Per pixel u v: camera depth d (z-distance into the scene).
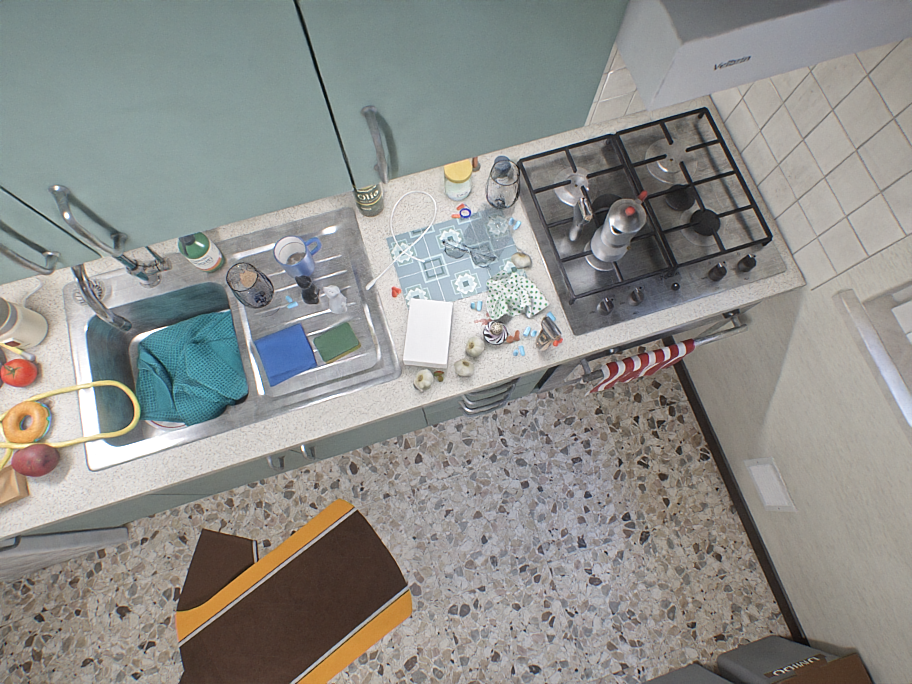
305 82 0.658
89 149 0.654
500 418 2.221
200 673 1.966
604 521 2.120
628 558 2.086
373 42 0.634
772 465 1.823
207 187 0.780
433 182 1.503
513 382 1.465
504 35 0.686
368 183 0.891
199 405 1.474
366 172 0.862
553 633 2.016
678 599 2.050
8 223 0.728
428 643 2.003
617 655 1.999
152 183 0.739
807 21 0.664
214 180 0.771
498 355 1.376
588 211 1.302
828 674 1.623
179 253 1.435
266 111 0.682
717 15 0.641
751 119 1.462
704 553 2.094
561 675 1.980
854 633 1.691
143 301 1.412
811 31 0.685
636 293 1.379
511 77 0.762
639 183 1.457
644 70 0.717
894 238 1.167
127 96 0.602
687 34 0.633
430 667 1.982
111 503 1.281
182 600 2.029
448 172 1.393
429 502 2.132
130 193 0.744
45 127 0.608
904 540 1.390
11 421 1.288
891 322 1.290
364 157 0.825
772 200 1.474
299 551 2.074
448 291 1.417
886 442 1.351
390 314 1.402
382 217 1.474
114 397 1.408
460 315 1.403
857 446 1.446
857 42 0.741
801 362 1.555
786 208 1.435
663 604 2.045
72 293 1.388
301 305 1.409
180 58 0.578
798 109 1.307
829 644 1.833
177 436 1.313
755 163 1.495
